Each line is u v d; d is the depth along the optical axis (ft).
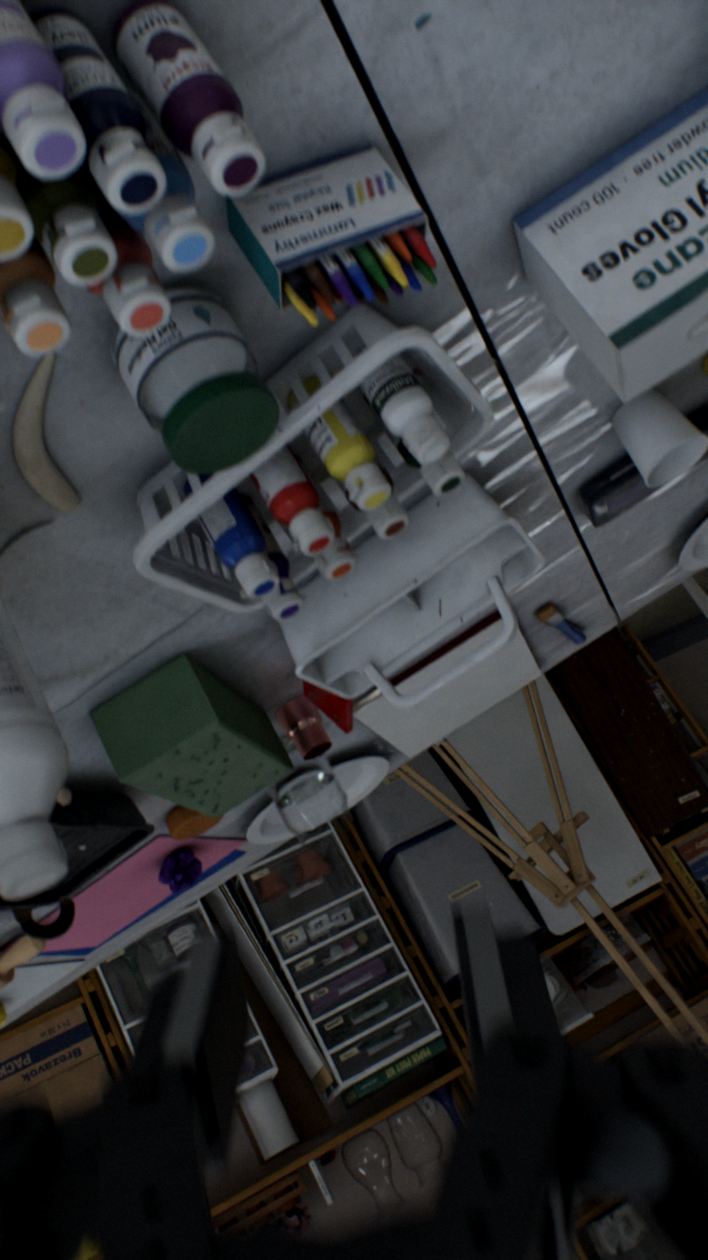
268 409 2.005
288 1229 0.433
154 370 2.010
